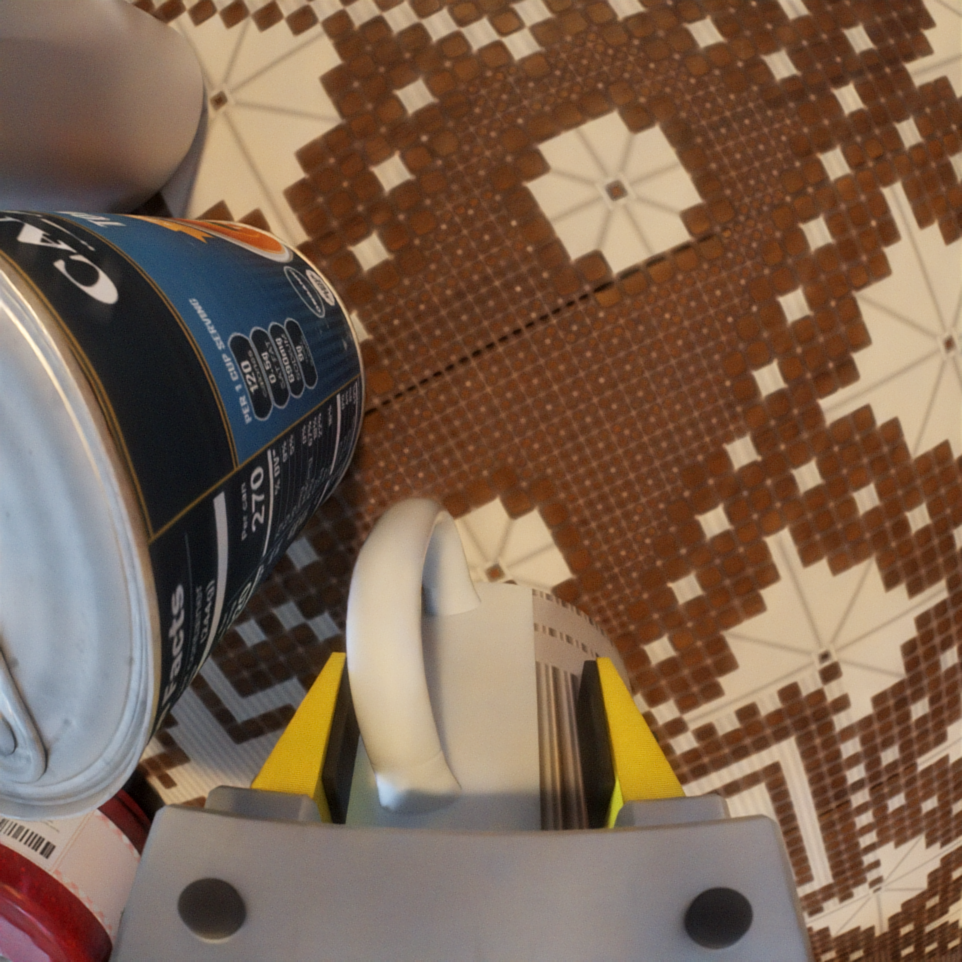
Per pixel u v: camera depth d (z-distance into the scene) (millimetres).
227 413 89
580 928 50
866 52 134
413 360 170
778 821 208
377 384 172
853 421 166
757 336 161
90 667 72
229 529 88
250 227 158
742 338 162
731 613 185
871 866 217
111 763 76
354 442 171
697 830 58
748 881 52
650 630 188
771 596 182
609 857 56
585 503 178
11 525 67
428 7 141
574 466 175
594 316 163
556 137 150
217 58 146
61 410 62
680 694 194
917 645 185
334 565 188
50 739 76
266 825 59
